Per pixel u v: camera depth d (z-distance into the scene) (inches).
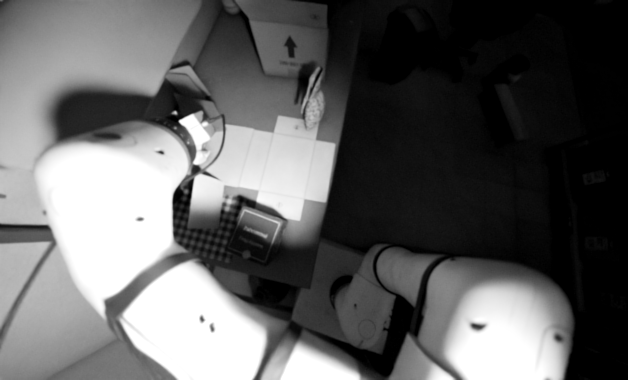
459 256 8.78
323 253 29.54
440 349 6.25
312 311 27.64
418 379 6.03
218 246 24.52
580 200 54.72
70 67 10.46
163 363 6.58
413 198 61.38
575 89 72.10
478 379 5.22
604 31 80.55
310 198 25.98
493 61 74.79
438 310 7.07
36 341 18.23
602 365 47.36
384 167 63.78
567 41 78.17
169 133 9.64
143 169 6.76
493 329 5.52
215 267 56.23
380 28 78.15
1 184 14.30
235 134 28.14
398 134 66.67
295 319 27.38
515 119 61.24
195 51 30.68
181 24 16.70
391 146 65.57
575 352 50.90
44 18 9.49
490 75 68.66
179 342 6.49
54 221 5.92
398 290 13.15
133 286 7.05
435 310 7.22
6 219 14.93
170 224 9.21
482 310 5.90
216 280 9.02
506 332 5.34
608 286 45.11
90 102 11.62
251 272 23.87
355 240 58.26
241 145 27.74
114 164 5.94
